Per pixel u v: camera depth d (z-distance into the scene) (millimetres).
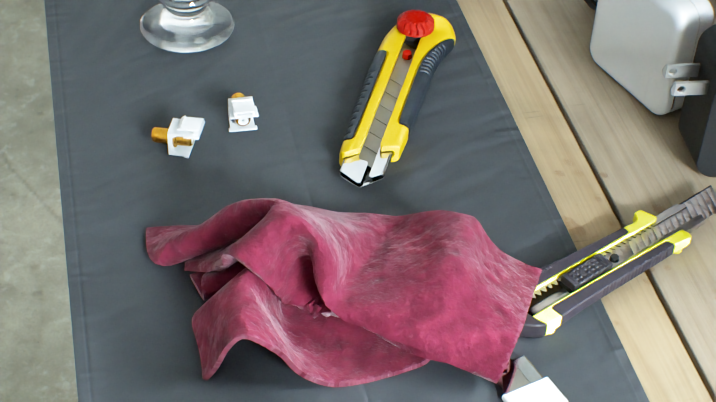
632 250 766
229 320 680
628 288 757
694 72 808
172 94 871
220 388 692
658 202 812
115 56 899
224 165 821
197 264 742
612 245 765
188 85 878
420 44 897
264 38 920
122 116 852
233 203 731
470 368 691
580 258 755
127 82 878
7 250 2031
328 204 798
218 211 790
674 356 720
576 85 895
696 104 815
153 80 881
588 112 874
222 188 805
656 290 760
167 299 736
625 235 770
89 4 943
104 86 874
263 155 829
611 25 880
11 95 2309
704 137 808
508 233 785
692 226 782
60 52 900
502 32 937
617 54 884
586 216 800
